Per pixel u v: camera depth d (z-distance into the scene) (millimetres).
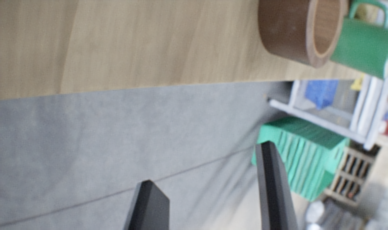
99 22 151
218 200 2130
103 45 158
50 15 128
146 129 1359
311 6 221
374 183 5857
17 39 120
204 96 1589
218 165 1947
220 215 2252
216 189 2046
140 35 174
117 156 1282
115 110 1192
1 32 112
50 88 142
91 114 1111
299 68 362
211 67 234
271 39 262
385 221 5733
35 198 1022
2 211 917
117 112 1203
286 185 124
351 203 5074
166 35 189
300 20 229
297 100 2045
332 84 2190
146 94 1287
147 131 1368
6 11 110
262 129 2209
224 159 1977
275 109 2302
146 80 190
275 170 118
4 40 115
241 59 260
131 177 1391
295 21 232
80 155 1132
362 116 1666
